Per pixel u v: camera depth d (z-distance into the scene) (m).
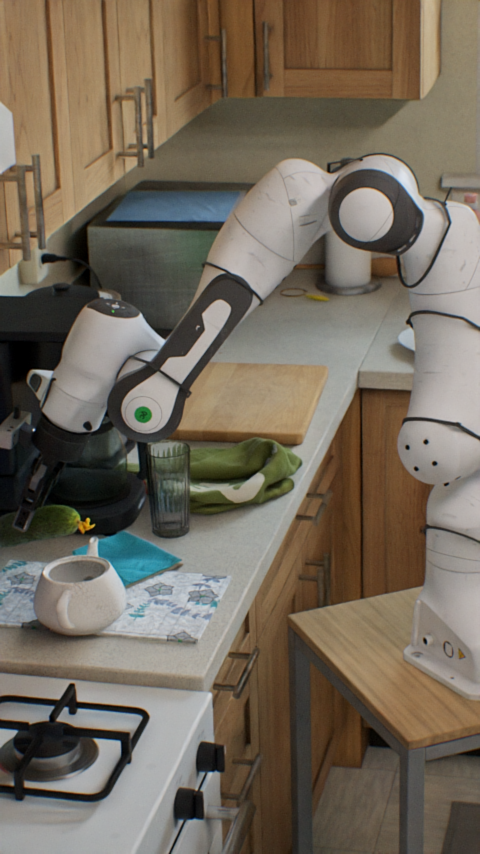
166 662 2.401
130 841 2.042
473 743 2.338
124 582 2.613
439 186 3.960
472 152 3.916
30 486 2.468
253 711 2.860
